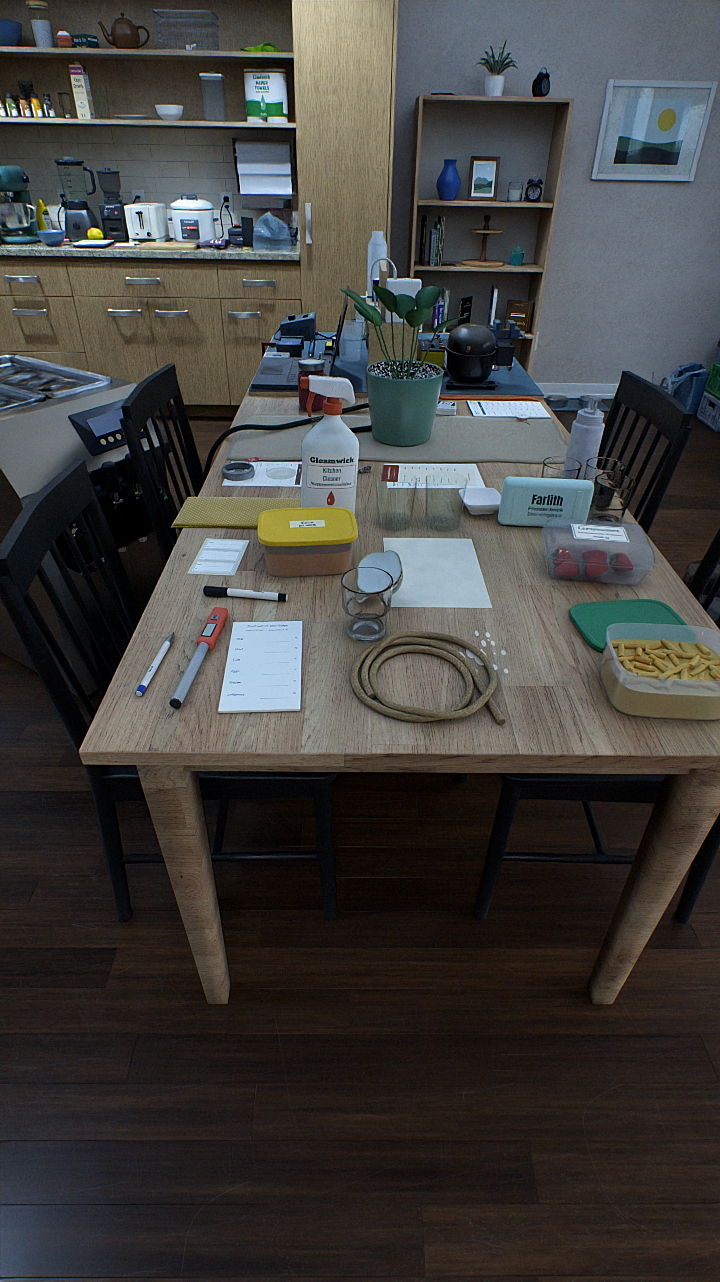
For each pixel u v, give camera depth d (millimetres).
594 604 1061
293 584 1111
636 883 1084
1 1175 1061
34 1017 1255
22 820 1623
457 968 1344
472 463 1566
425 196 3892
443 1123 1127
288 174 3745
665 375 4532
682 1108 1151
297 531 1115
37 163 3813
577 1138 1113
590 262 4130
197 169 3834
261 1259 985
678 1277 976
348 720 845
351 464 1232
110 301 3662
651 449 1649
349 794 1706
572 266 4142
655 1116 1140
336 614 1040
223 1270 974
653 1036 1245
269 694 876
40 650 991
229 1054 1209
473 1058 1209
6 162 3809
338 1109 1141
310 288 3630
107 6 3420
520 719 852
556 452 1625
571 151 3800
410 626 1017
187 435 1866
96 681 1189
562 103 3489
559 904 1463
